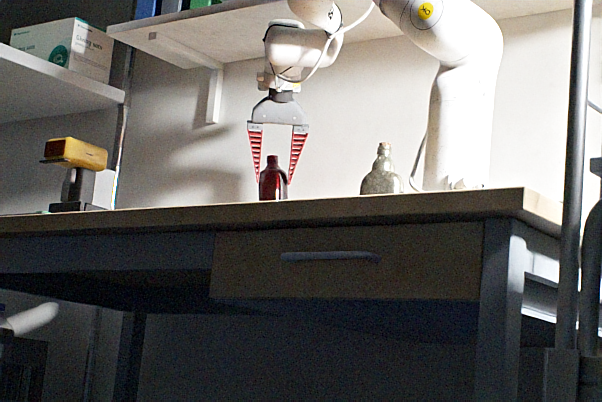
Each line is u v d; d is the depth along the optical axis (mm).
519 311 1371
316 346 2329
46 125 3015
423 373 2163
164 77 2775
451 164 1592
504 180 2144
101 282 2486
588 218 1217
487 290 1367
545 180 2092
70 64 2685
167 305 2508
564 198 1240
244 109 2590
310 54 2165
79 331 2770
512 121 2160
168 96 2752
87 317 2763
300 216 1527
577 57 1264
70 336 2786
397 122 2323
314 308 1646
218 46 2541
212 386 2476
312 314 1740
